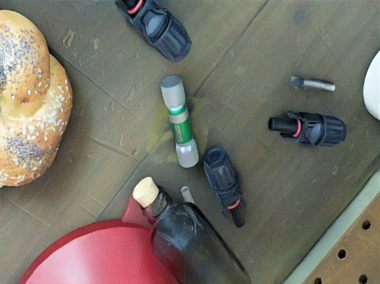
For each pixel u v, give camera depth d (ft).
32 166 1.045
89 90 1.121
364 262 1.347
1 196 1.144
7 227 1.178
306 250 1.545
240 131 1.299
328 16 1.259
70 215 1.223
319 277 1.411
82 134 1.155
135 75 1.144
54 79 1.017
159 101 1.189
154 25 1.053
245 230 1.431
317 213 1.502
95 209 1.240
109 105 1.150
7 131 1.003
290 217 1.471
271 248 1.492
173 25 1.067
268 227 1.457
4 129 1.004
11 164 1.018
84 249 1.214
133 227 1.264
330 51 1.300
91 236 1.224
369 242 1.361
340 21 1.276
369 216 1.391
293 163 1.398
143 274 1.242
